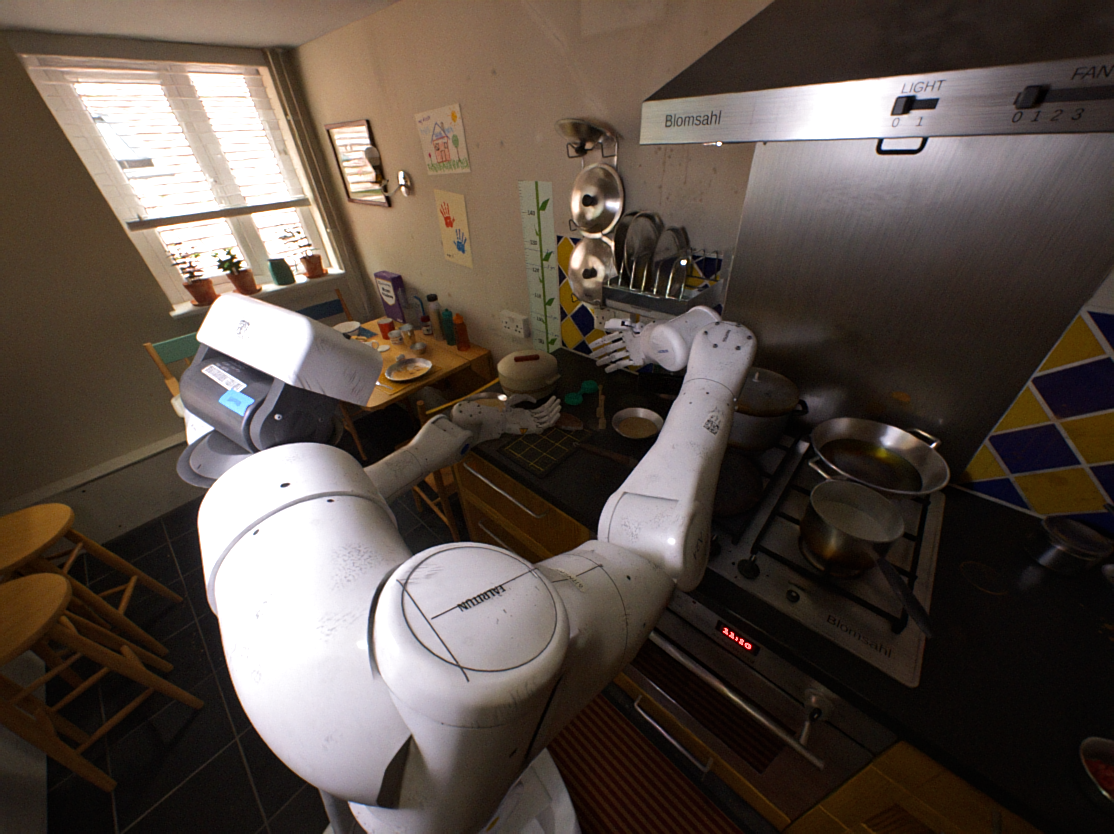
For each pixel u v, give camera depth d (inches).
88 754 52.13
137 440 82.18
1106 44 12.40
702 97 19.69
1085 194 24.56
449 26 50.54
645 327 27.13
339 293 96.75
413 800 6.51
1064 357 28.26
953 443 34.78
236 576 7.78
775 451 40.92
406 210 75.87
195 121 73.40
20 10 49.43
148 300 76.28
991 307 29.47
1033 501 33.02
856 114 16.39
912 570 28.27
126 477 79.64
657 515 15.15
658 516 15.10
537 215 54.90
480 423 37.21
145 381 79.95
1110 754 20.39
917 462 34.23
